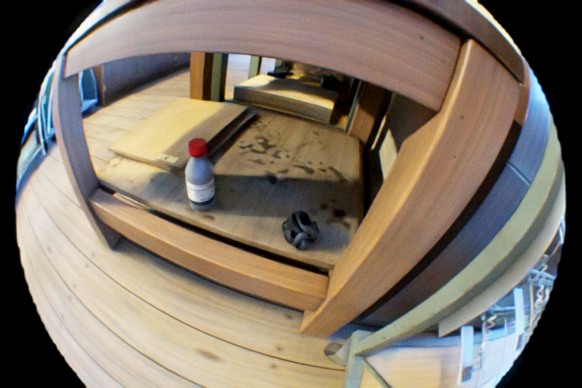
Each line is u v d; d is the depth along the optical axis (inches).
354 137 31.07
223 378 15.04
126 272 19.96
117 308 16.61
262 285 15.13
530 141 5.23
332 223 18.39
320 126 33.18
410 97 5.62
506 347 11.88
